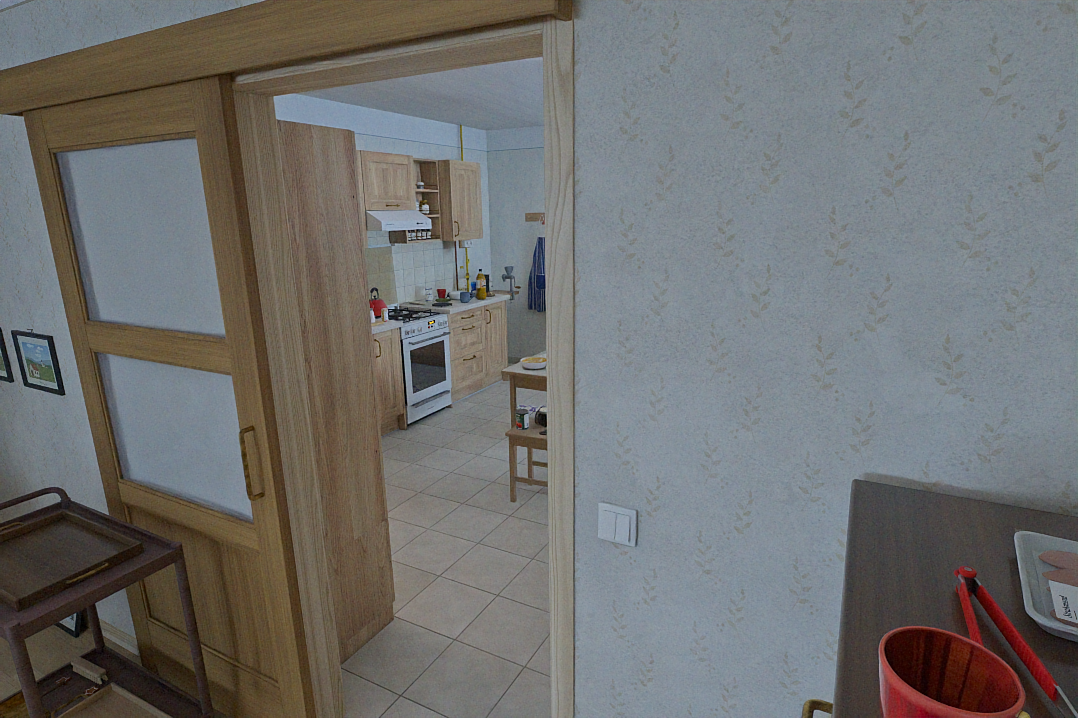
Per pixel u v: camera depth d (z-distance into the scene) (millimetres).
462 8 1046
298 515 1837
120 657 2206
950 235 850
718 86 947
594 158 1069
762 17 897
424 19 1086
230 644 2012
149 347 1804
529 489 3821
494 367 5985
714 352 1047
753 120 935
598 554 1261
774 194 945
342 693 2099
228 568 1906
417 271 5686
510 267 6064
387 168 4733
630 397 1143
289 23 1235
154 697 2049
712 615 1167
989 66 788
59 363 2194
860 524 811
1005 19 770
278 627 1822
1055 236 796
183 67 1416
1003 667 433
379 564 2494
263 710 1983
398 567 3003
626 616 1264
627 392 1143
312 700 1881
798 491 1034
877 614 632
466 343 5513
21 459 2555
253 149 1574
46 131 1800
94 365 1993
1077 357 814
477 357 5697
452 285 6194
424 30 1091
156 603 2199
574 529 1275
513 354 6936
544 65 1067
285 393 1746
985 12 777
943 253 859
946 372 890
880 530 796
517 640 2481
